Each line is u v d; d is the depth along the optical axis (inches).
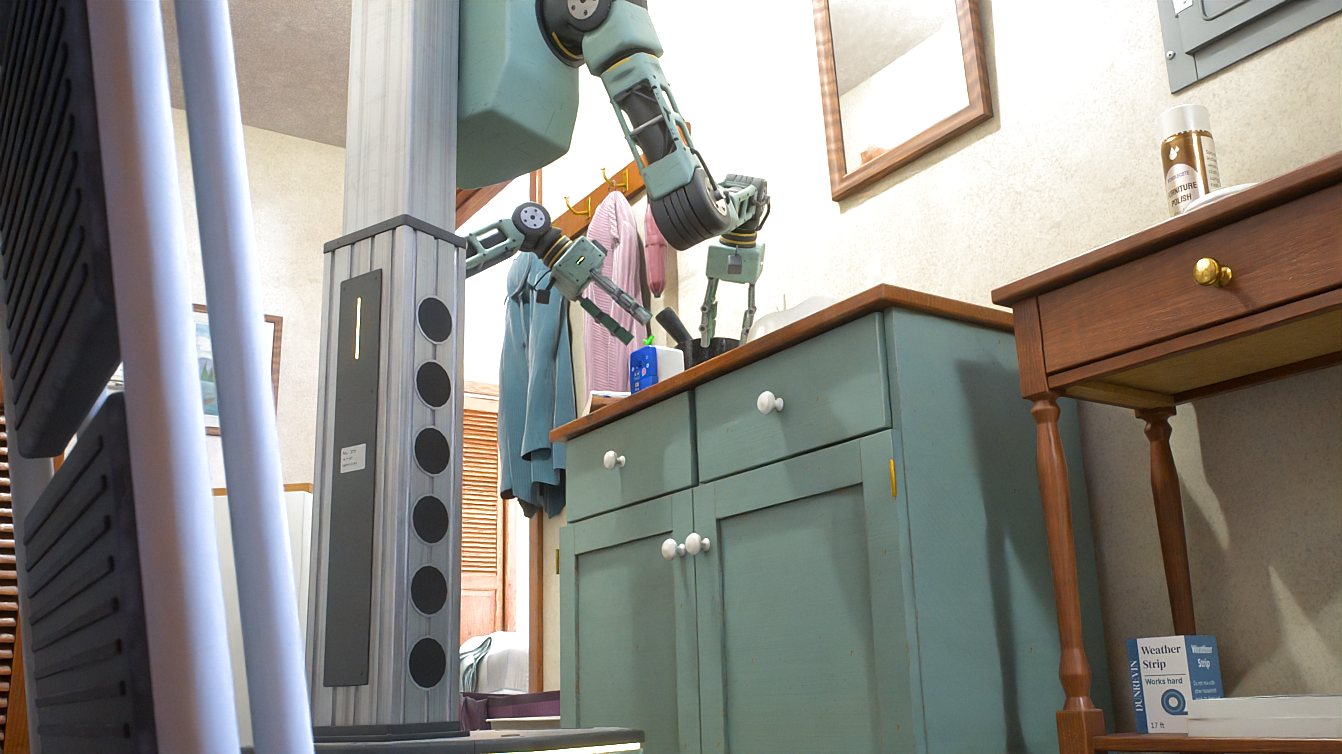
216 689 13.28
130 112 14.25
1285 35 59.97
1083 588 63.78
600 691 79.59
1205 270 47.78
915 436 58.85
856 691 58.51
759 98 99.62
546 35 66.63
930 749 54.70
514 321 123.75
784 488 64.69
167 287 14.00
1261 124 60.77
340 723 54.14
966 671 57.21
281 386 163.23
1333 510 55.49
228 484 15.11
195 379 14.06
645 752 74.06
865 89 86.93
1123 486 65.31
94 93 15.90
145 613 14.83
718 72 105.54
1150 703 53.13
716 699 67.81
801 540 63.44
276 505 15.12
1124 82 68.28
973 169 77.68
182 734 13.00
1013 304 57.76
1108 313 53.00
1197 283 49.41
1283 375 55.74
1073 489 65.21
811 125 93.08
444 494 57.45
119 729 15.09
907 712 55.00
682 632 71.51
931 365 60.73
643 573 76.65
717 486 70.13
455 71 64.22
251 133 168.95
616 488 80.68
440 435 57.87
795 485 63.91
